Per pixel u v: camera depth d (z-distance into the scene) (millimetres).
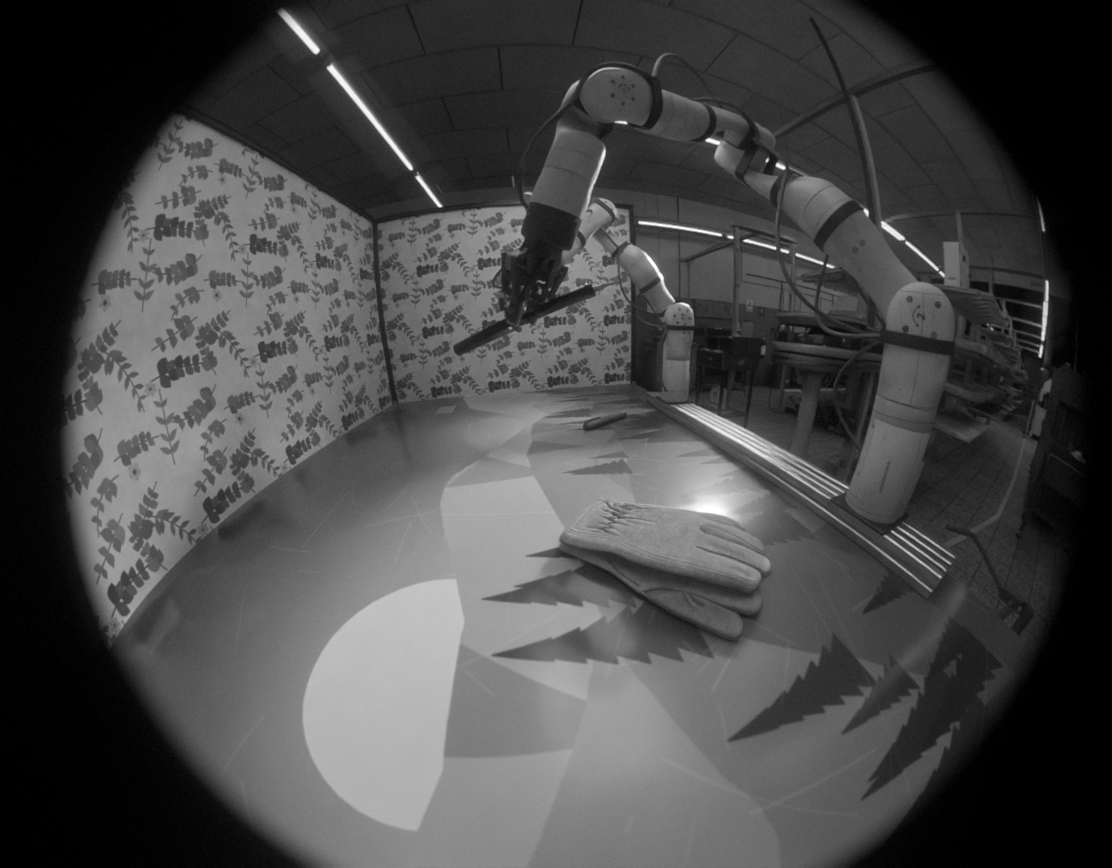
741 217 4207
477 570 325
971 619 106
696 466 571
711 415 786
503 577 315
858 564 261
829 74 709
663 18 722
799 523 363
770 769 97
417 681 183
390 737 128
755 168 329
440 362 1281
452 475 568
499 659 215
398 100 1351
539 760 131
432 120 1781
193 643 107
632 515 361
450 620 252
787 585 264
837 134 1408
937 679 84
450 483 536
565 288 1266
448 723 152
